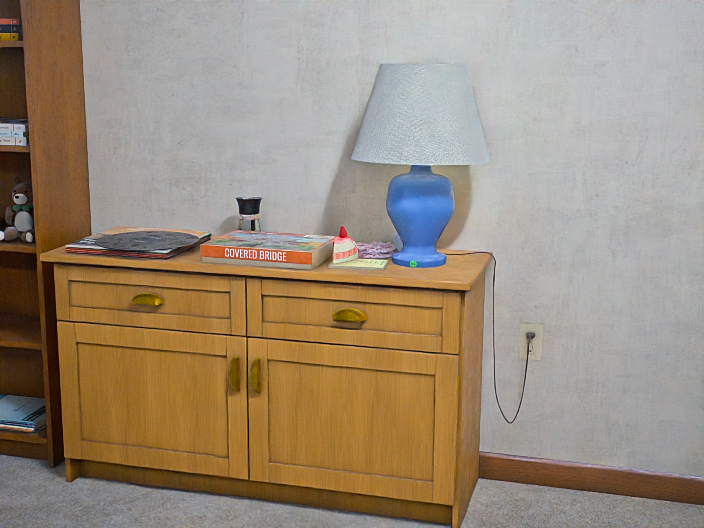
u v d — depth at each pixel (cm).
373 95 271.1
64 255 291.2
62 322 297.9
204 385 290.4
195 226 325.8
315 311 276.4
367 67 300.2
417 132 260.7
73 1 315.5
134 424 299.3
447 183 275.9
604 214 290.3
